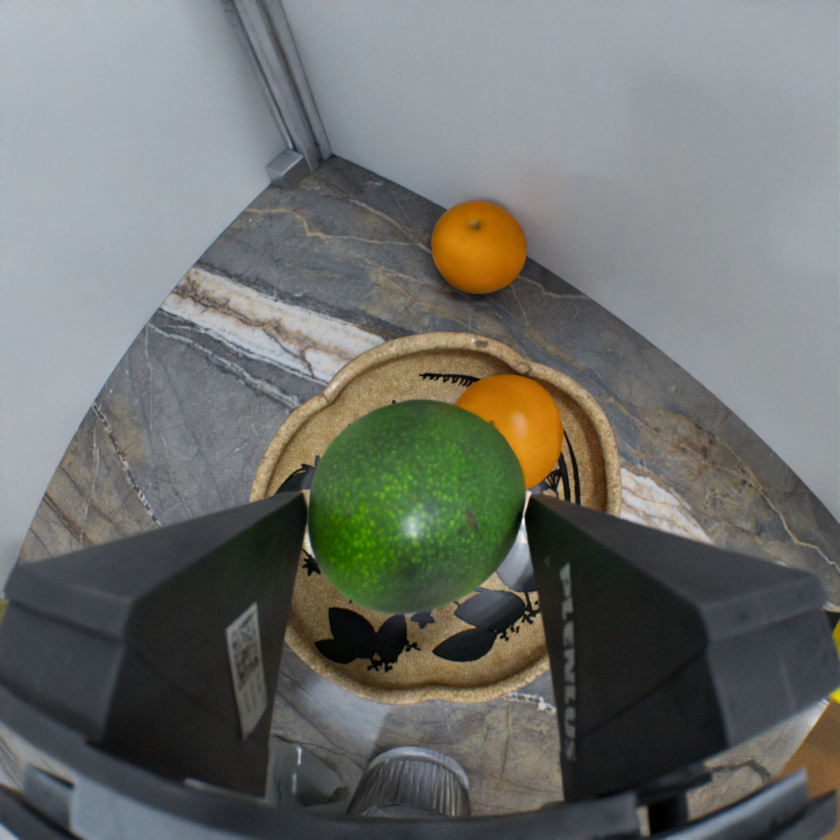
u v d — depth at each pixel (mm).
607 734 61
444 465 114
